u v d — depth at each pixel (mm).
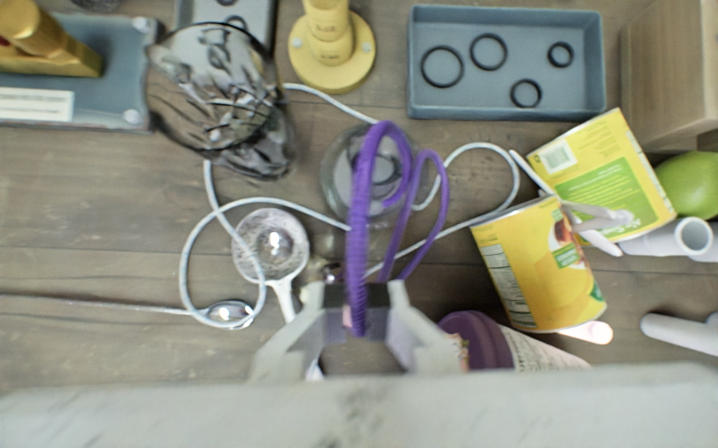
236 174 288
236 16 291
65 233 279
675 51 254
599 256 295
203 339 276
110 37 281
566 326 218
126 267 278
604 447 55
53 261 276
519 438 56
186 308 278
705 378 69
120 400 60
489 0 310
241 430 55
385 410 60
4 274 274
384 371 280
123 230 281
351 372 279
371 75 300
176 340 276
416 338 89
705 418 61
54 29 228
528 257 223
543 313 224
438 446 54
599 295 225
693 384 67
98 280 277
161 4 297
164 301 278
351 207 100
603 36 311
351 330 115
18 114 272
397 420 58
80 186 282
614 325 291
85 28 280
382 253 288
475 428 57
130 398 60
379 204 257
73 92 276
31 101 273
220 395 62
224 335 277
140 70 279
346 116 296
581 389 65
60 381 270
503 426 58
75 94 276
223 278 281
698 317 294
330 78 285
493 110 276
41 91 274
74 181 282
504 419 59
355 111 296
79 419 56
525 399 63
